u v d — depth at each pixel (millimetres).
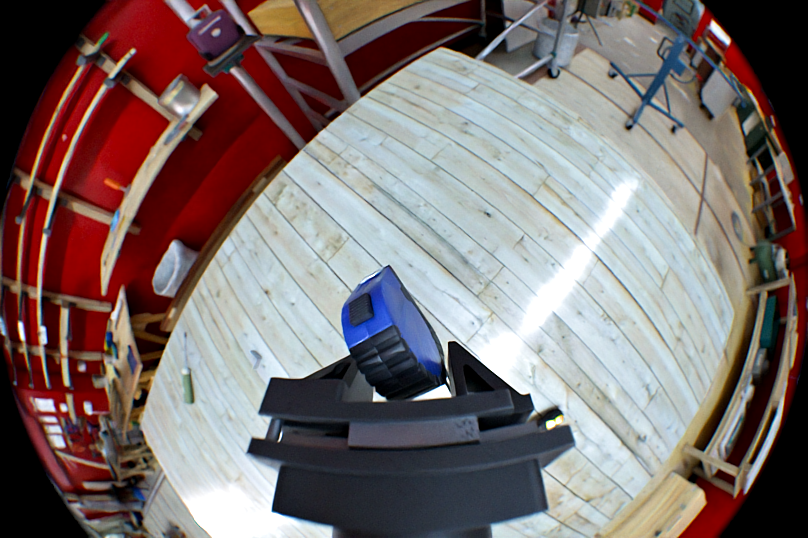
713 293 300
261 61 828
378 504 50
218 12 182
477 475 54
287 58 915
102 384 817
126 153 575
